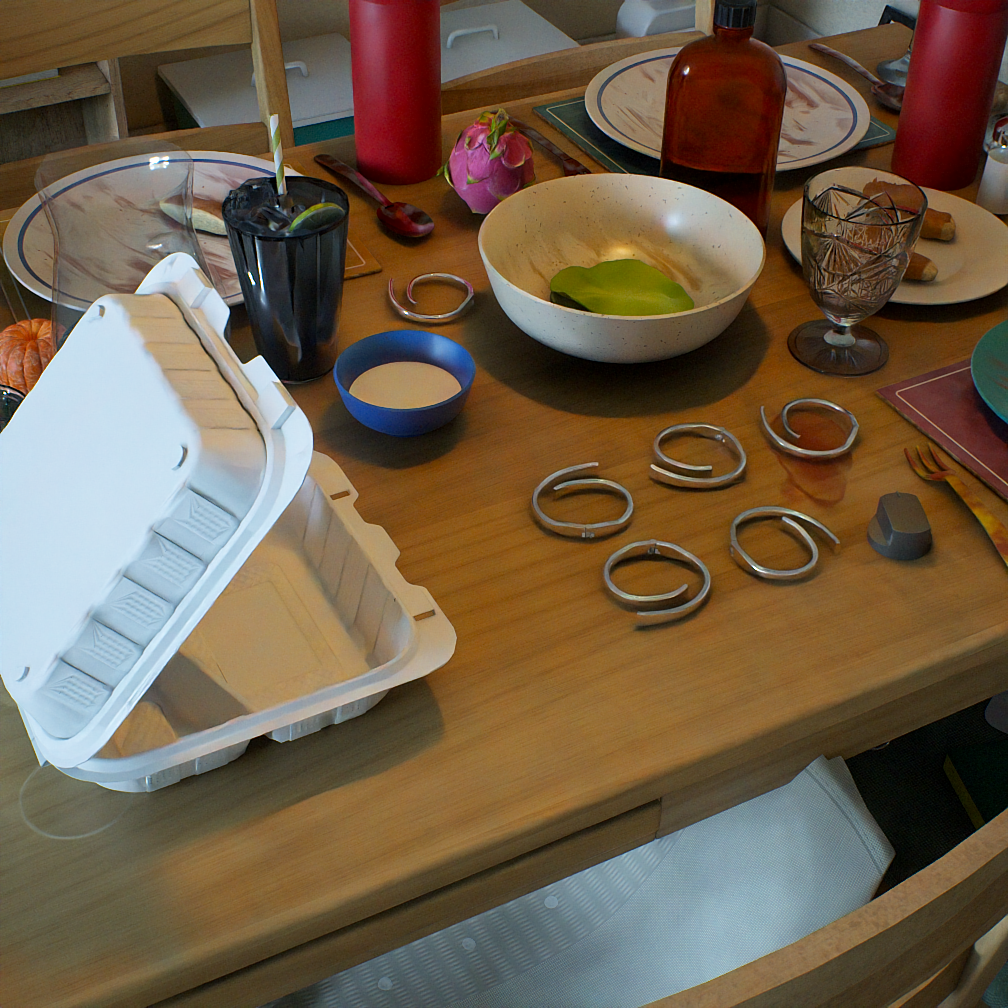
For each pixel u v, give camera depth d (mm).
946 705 1056
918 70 1331
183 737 803
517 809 833
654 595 952
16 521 816
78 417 808
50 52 1444
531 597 962
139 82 2863
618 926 1099
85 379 816
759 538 1009
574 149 1432
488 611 952
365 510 1025
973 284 1230
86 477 784
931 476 1050
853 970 646
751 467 1067
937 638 939
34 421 838
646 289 1181
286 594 958
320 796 838
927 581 979
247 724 815
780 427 1103
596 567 985
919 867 1166
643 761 860
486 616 948
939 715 1060
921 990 793
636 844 972
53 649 754
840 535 1012
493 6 3050
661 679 909
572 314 1074
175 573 744
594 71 1719
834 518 1026
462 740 870
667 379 1147
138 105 2889
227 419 752
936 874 660
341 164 1384
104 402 796
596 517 1023
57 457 810
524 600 960
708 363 1164
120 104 2550
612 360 1111
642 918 1093
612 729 878
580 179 1226
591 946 1097
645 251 1239
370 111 1332
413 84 1313
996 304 1236
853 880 1018
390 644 898
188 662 865
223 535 740
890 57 1608
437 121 1357
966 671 1041
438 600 959
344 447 1077
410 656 857
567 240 1237
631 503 1020
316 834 818
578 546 1000
